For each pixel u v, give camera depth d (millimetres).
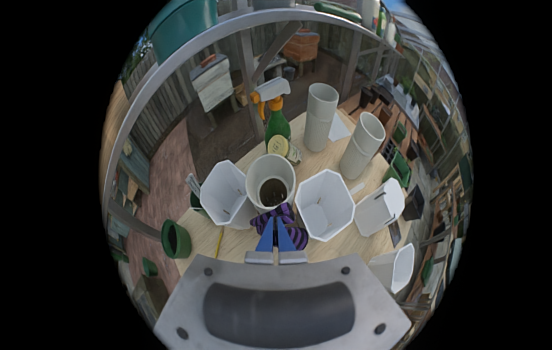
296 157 375
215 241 333
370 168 418
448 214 554
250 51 223
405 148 588
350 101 714
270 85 238
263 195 294
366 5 114
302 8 174
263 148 451
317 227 350
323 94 345
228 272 64
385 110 592
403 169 332
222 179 296
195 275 52
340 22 98
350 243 328
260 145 456
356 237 333
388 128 643
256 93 230
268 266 75
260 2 82
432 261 519
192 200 304
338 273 65
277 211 192
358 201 375
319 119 332
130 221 137
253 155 441
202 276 54
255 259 83
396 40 368
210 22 60
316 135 383
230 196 350
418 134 1418
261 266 74
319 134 375
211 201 274
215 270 62
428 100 925
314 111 321
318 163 426
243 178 266
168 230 285
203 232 341
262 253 91
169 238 283
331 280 61
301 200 308
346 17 149
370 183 396
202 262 65
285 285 60
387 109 601
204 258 69
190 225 346
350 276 60
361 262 69
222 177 293
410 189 1299
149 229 256
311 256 322
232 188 345
